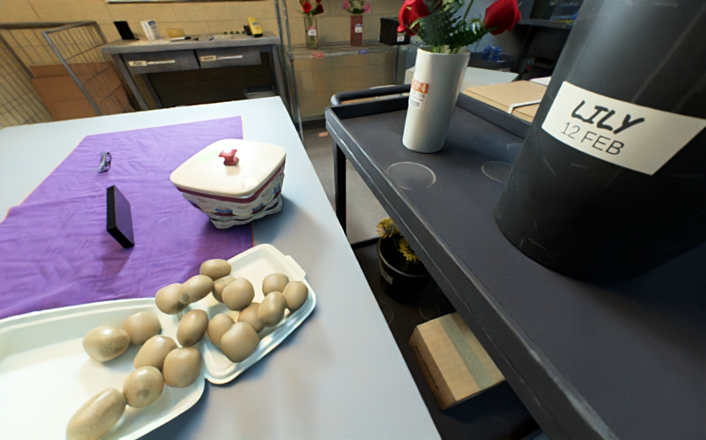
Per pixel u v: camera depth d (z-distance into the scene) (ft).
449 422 2.334
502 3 1.334
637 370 0.802
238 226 1.902
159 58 5.268
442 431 2.286
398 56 8.082
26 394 0.889
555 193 0.929
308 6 5.567
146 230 1.876
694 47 0.550
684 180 0.669
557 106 0.864
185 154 2.747
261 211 1.817
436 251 1.077
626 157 0.719
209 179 1.644
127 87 6.349
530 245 1.105
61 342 1.074
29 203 2.109
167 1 5.616
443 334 2.450
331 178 6.504
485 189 1.531
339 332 1.311
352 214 5.455
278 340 1.243
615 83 0.685
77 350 1.079
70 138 3.071
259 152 1.923
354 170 6.786
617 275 0.974
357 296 1.465
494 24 1.366
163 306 1.231
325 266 1.625
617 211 0.804
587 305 0.967
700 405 0.734
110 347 1.046
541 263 1.104
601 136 0.747
